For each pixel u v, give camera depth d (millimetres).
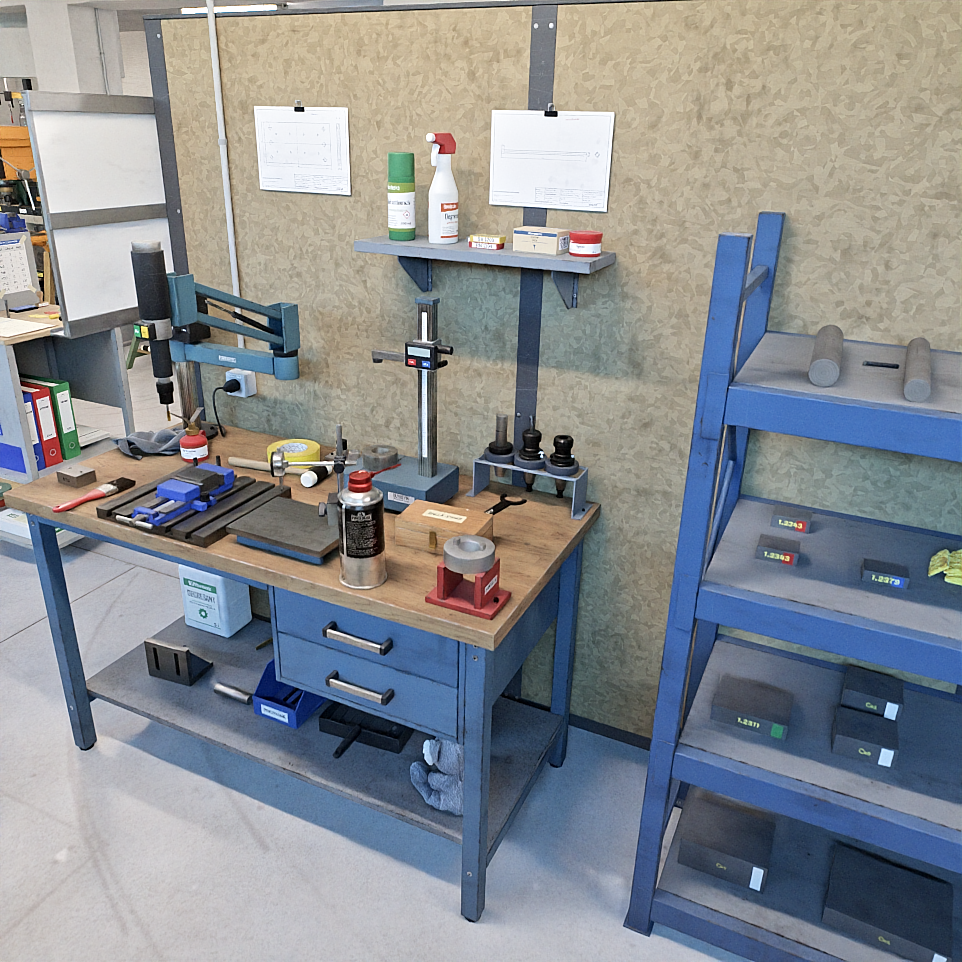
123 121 2274
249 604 2731
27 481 3205
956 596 1562
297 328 2258
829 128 1652
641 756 2497
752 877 1909
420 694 1769
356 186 2154
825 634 1494
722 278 1357
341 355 2363
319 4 7787
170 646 2412
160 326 1820
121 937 1906
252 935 1919
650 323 1945
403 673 1769
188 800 2294
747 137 1721
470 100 1946
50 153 2096
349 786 2088
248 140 2248
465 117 1965
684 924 1881
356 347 2331
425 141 2029
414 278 2084
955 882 1957
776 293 1802
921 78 1559
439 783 1999
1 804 2265
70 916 1953
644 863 1869
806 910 1877
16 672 2803
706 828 1988
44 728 2550
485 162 1982
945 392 1410
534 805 2306
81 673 2381
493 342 2139
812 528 1817
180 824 2215
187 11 7929
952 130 1566
